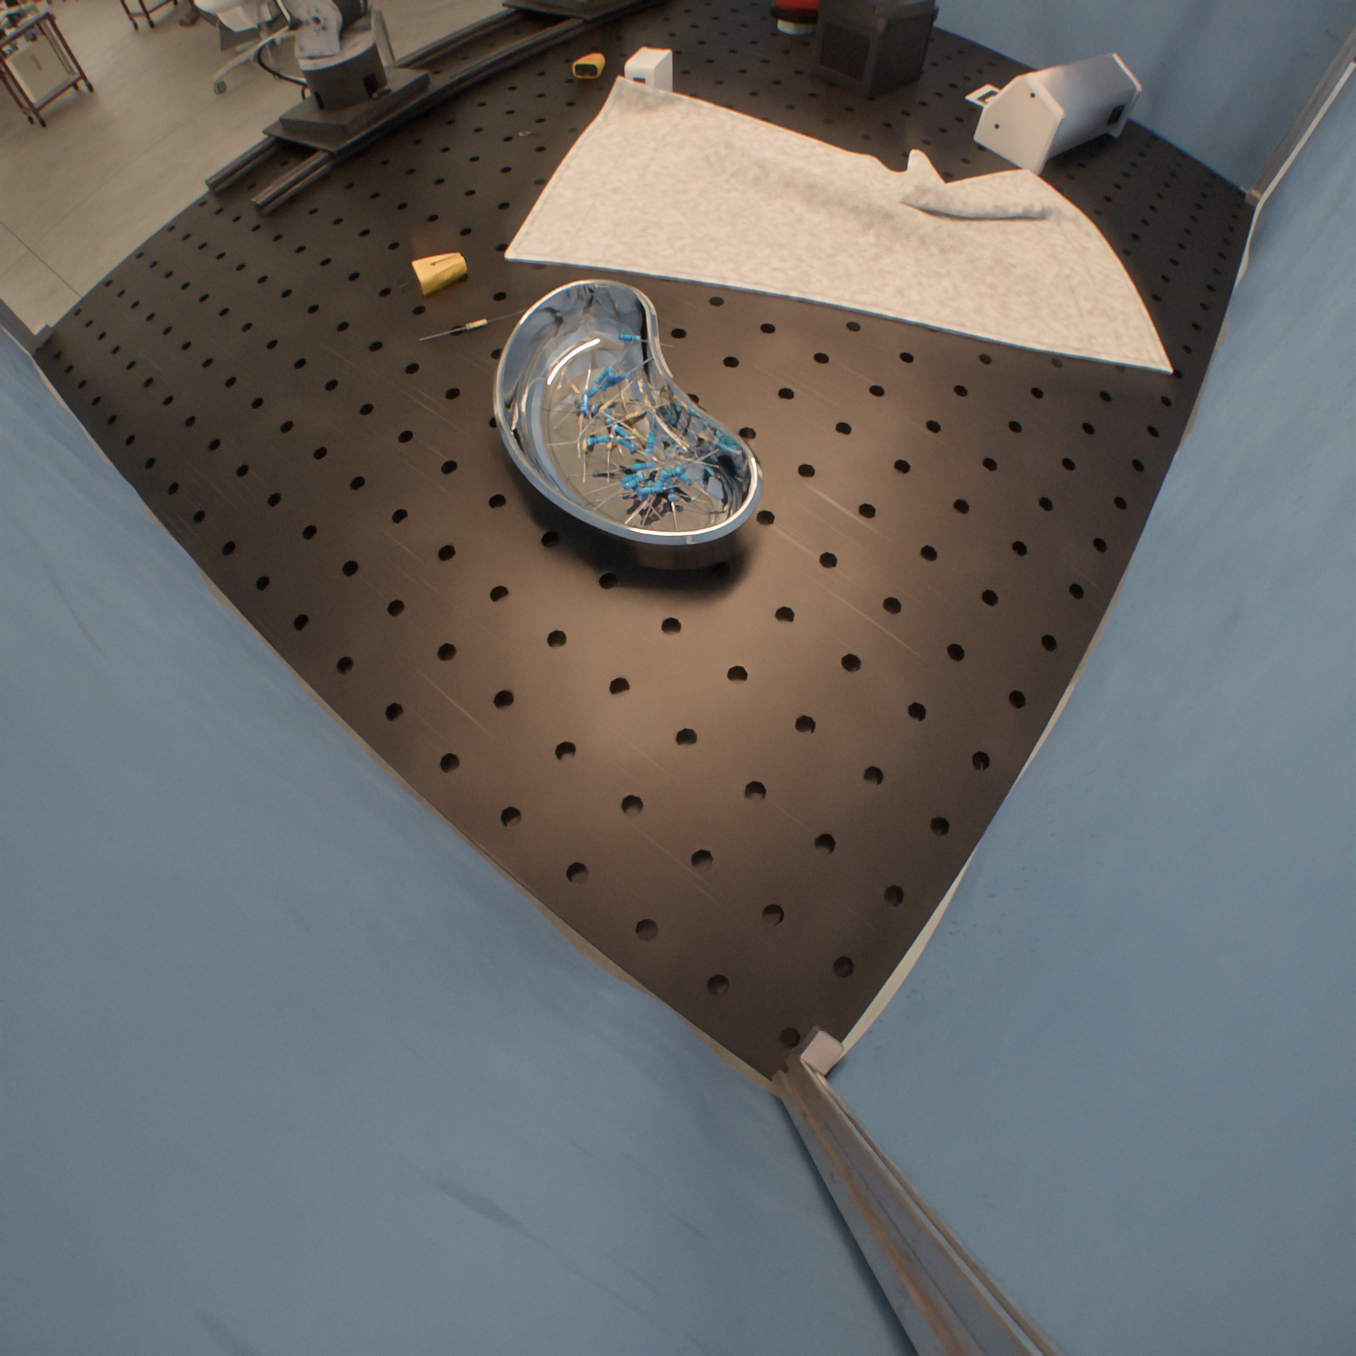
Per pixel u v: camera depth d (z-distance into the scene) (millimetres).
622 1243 96
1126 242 559
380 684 412
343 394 483
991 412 476
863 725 404
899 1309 118
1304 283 337
